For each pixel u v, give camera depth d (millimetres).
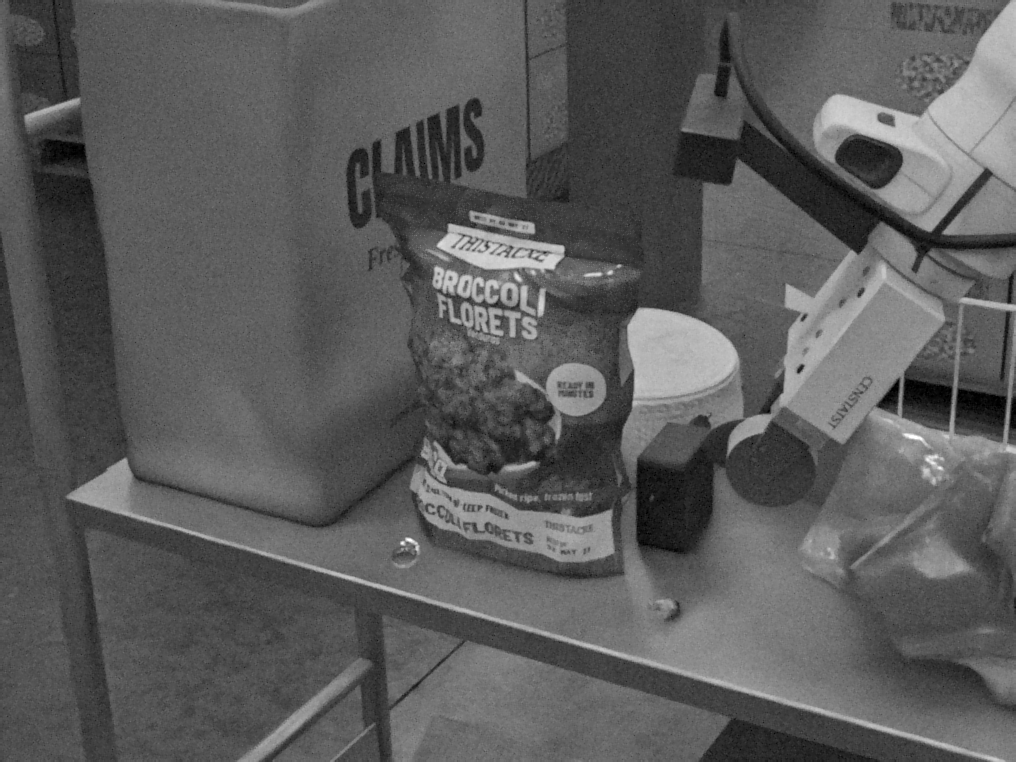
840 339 876
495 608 1077
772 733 1157
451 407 1105
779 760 1128
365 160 1155
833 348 878
